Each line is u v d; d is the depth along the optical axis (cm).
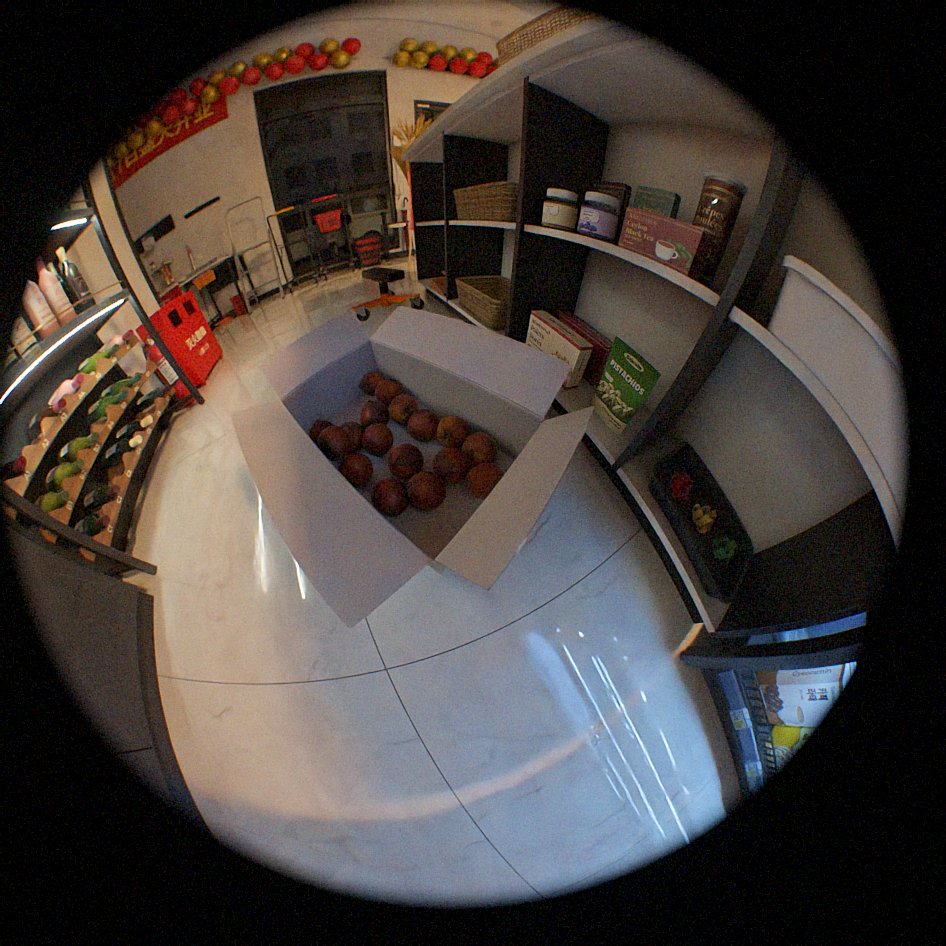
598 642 29.3
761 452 21.7
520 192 30.7
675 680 19.3
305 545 22.8
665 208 16.8
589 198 21.7
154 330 38.3
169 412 64.2
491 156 42.4
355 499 31.1
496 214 42.3
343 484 32.6
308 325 110.7
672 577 33.5
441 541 43.1
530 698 24.5
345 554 23.9
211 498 46.4
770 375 16.6
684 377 22.4
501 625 33.8
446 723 22.2
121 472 31.9
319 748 15.7
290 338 102.7
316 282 191.6
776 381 15.6
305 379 49.8
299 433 38.5
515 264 46.2
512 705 24.0
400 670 28.6
